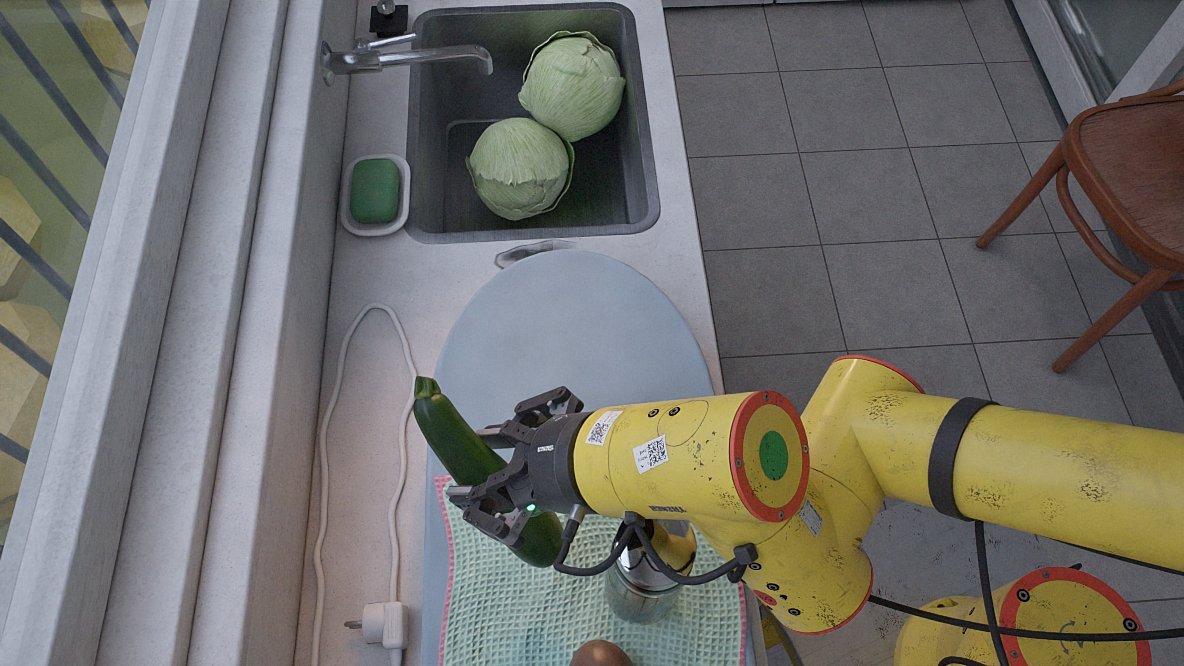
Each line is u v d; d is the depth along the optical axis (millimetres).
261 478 720
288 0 1011
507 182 1216
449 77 1346
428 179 1196
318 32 985
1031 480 492
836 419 588
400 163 1088
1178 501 438
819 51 2412
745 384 1896
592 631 750
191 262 799
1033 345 1953
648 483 524
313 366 928
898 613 877
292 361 856
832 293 2016
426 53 1044
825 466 567
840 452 572
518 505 627
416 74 1180
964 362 1929
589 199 1355
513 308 912
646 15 1246
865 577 567
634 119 1178
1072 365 1929
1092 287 2033
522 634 748
